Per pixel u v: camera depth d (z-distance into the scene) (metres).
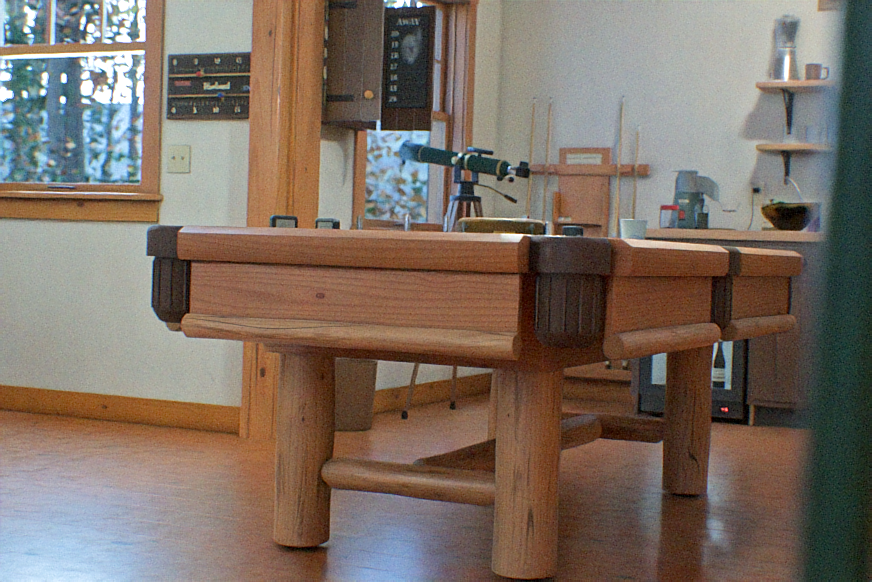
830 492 0.476
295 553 3.521
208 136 5.788
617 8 7.465
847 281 0.473
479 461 3.762
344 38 5.773
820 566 0.478
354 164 6.307
